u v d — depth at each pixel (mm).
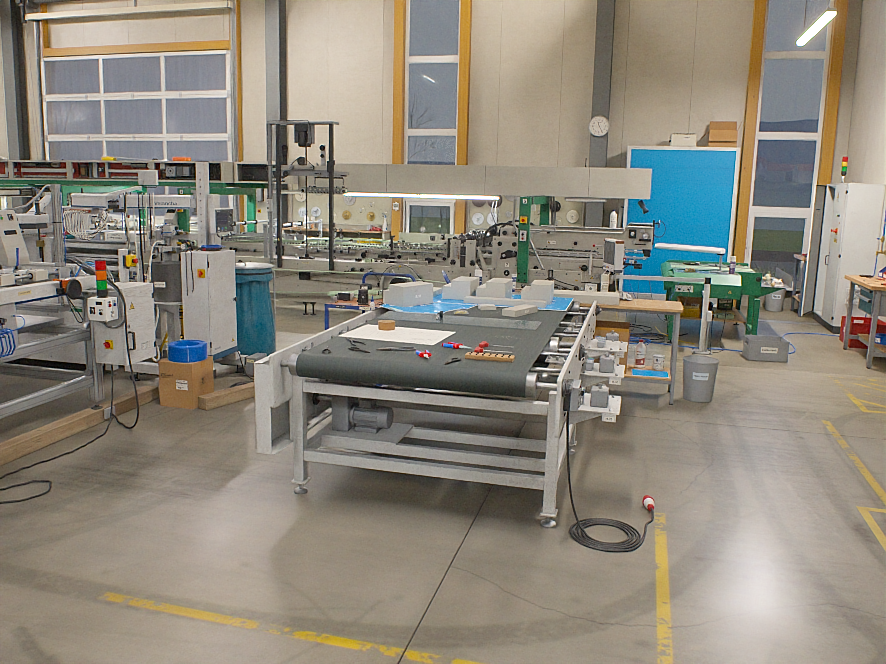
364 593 3246
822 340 9161
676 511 4150
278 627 2975
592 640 2936
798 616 3119
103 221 6398
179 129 13654
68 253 7048
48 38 14246
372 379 3847
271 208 9892
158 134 13770
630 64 11655
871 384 7048
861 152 10336
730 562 3580
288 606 3128
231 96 13295
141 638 2870
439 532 3842
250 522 3900
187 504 4095
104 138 14080
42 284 4798
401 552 3622
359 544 3692
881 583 3392
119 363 5242
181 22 13475
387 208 13043
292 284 10087
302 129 9614
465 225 12739
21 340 6708
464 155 12434
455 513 4072
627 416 5892
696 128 11570
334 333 4709
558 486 4473
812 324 10278
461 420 5701
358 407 4544
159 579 3308
